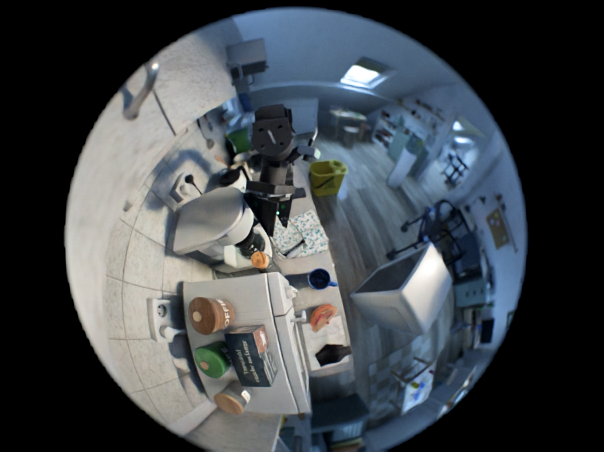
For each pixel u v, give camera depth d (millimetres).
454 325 766
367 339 1061
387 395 567
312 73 1045
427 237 805
